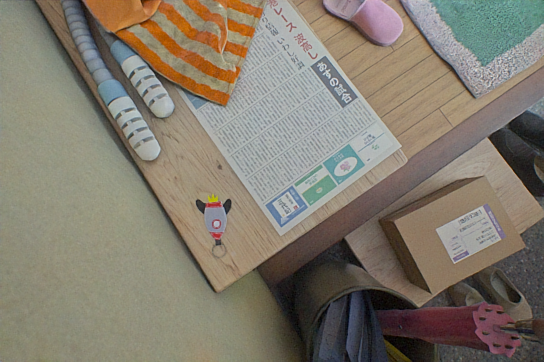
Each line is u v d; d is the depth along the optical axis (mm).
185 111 373
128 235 251
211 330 288
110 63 382
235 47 375
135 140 341
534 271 921
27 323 125
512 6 820
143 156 343
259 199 357
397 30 777
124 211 272
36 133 218
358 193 359
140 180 363
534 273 921
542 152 963
